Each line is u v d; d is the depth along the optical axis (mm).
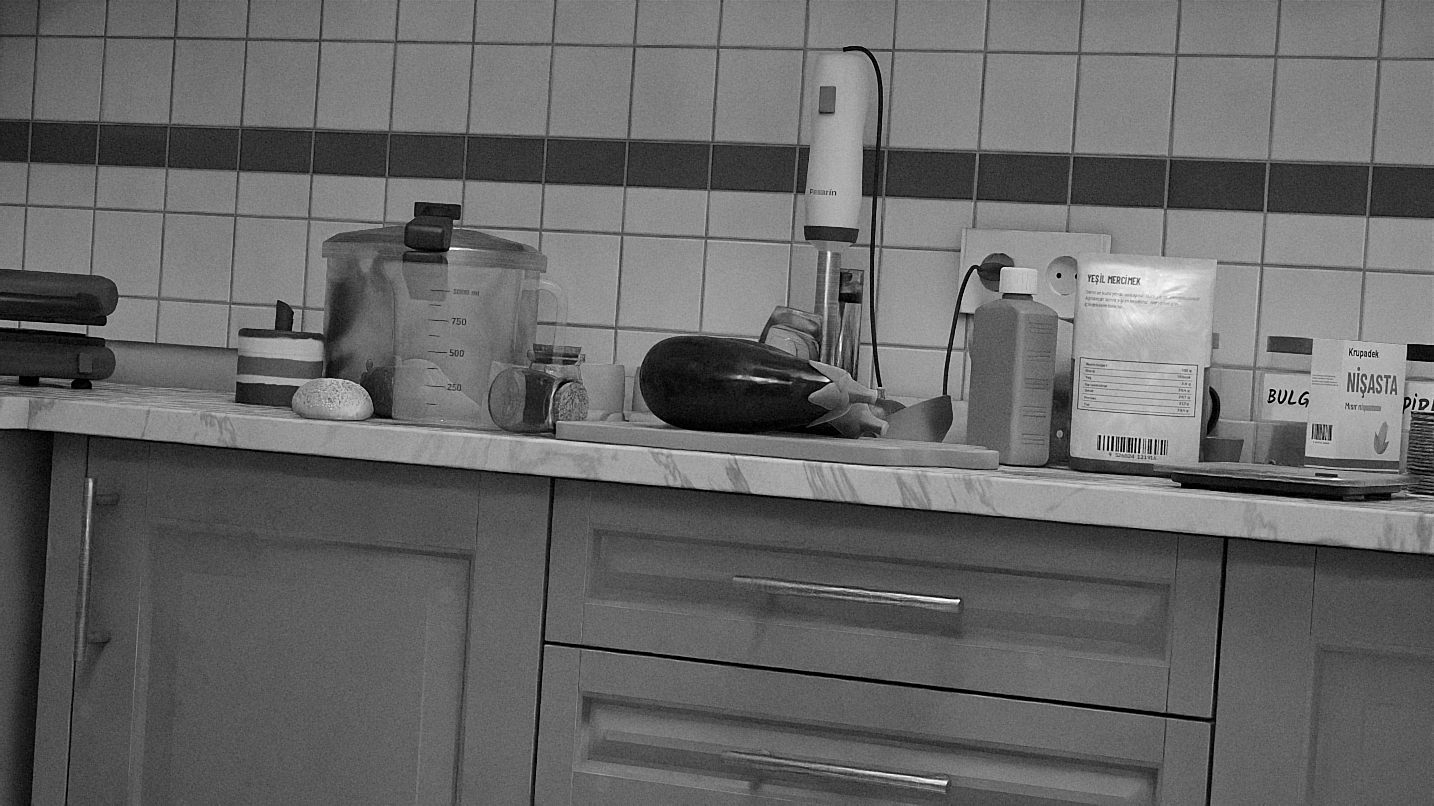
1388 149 2905
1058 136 3053
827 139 3004
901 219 3128
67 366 3199
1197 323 2650
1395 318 2900
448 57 3373
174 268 3534
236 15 3500
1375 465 2726
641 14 3266
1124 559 2417
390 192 3404
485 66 3351
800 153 3179
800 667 2541
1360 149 2917
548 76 3316
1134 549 2413
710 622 2579
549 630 2648
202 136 3518
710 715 2584
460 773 2688
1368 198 2912
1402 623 2318
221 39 3509
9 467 2897
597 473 2583
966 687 2475
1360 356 2703
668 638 2597
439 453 2653
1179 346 2648
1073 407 2682
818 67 3012
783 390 2590
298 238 3458
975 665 2472
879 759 2511
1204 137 2986
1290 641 2356
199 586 2815
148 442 2842
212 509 2809
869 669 2513
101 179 3583
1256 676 2367
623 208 3272
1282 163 2950
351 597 2741
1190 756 2390
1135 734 2411
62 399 2849
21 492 2915
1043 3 3062
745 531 2566
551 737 2646
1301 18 2944
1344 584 2338
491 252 3092
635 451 2568
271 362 3084
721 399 2599
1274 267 2953
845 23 3159
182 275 3529
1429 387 2746
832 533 2530
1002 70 3081
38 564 2944
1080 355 2674
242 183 3493
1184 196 2993
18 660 2927
